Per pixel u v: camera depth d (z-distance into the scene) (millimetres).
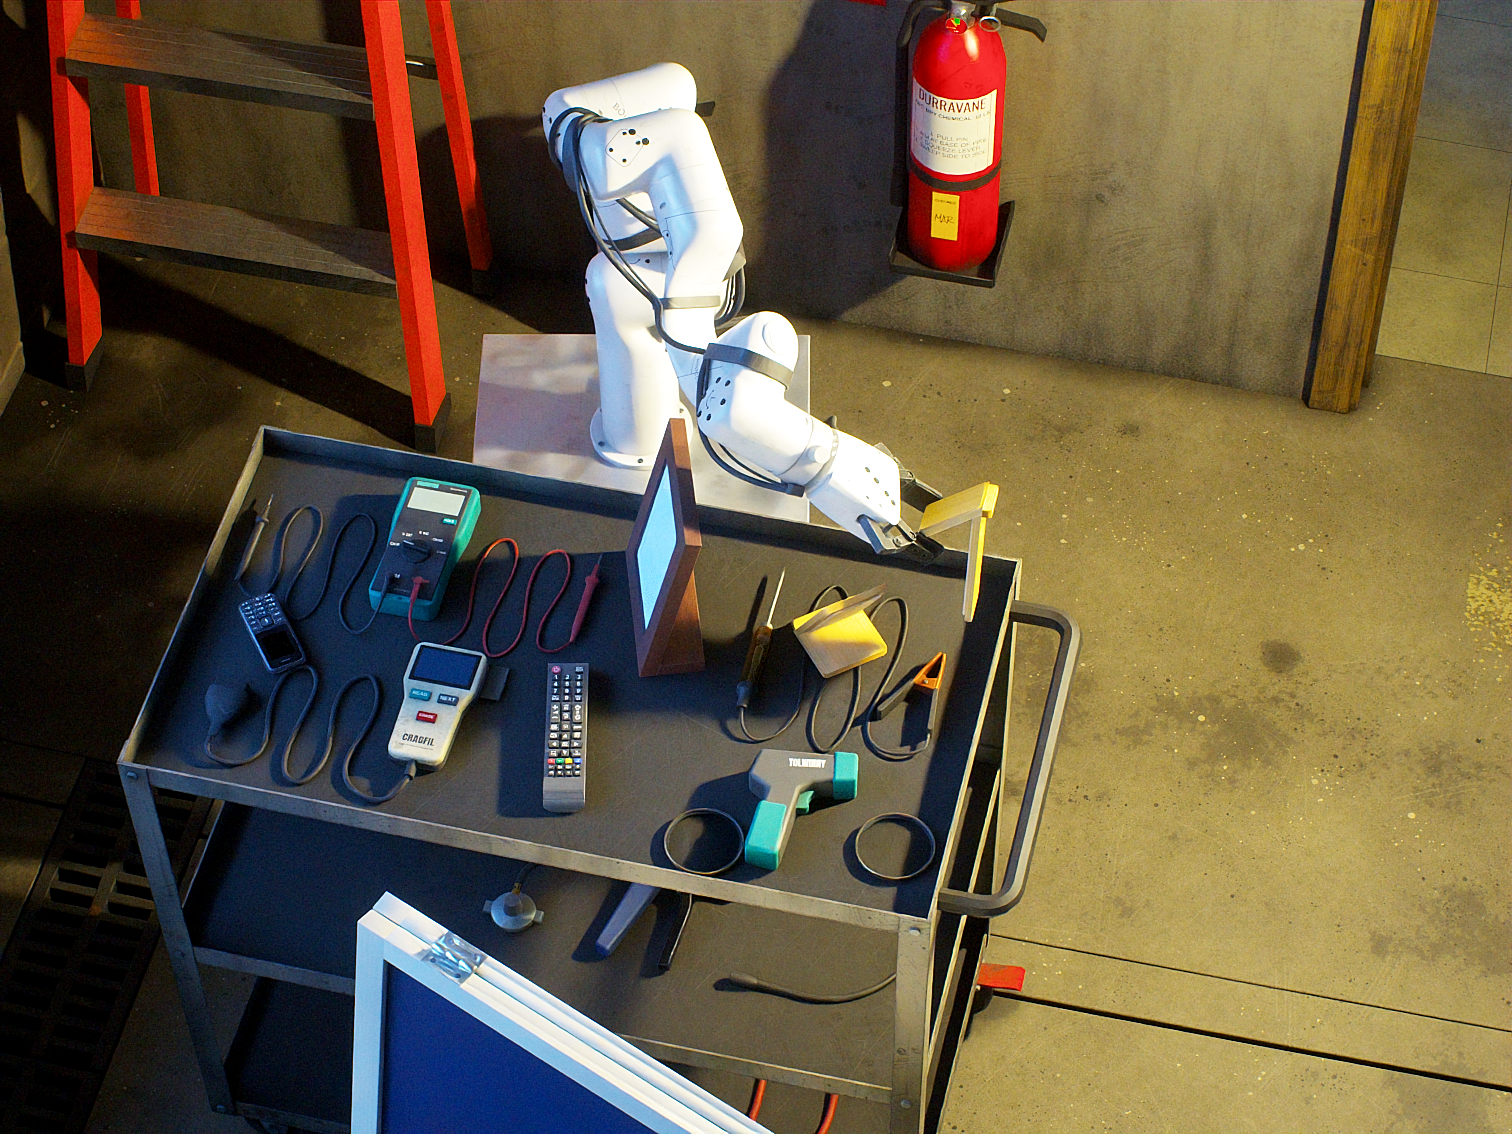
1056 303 5276
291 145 5408
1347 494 5193
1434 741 4911
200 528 5188
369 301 5466
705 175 3775
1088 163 5031
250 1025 4504
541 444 4355
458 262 5514
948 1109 4562
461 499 4039
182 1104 4583
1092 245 5160
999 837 4417
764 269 5374
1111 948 4710
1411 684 4974
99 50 4913
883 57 4965
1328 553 5124
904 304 5360
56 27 4879
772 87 5065
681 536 3763
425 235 5079
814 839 3783
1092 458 5243
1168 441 5262
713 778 3835
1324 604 5066
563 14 5049
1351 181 4908
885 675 3918
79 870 4816
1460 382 5327
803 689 3908
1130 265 5174
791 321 5424
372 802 3822
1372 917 4732
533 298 5463
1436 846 4801
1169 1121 4544
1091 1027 4634
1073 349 5347
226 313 5456
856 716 3883
